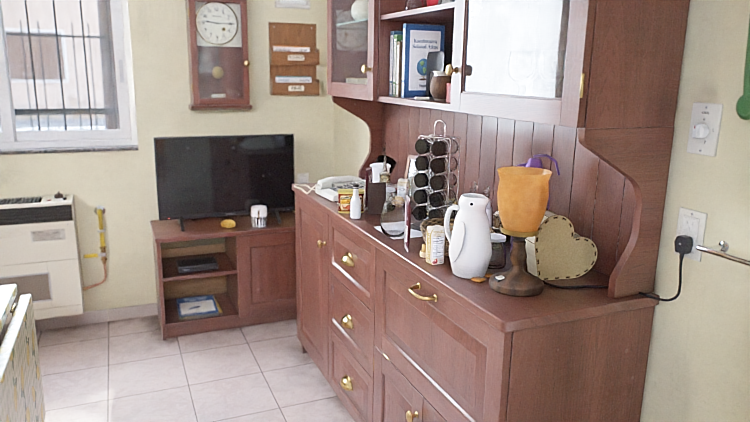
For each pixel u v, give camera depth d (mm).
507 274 1488
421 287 1676
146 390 2632
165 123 3245
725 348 1336
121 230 3273
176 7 3144
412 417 1740
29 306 1720
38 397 1750
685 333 1429
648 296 1452
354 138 3323
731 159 1289
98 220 3185
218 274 3152
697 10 1337
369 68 2279
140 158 3233
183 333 3167
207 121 3329
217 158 3157
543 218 1543
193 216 3173
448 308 1542
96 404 2517
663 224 1464
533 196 1393
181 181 3109
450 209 1606
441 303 1575
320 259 2536
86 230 3203
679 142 1405
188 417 2434
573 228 1546
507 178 1407
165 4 3120
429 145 1953
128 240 3299
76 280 3059
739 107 1223
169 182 3087
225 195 3215
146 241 3338
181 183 3112
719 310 1342
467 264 1541
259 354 2981
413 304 1736
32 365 1691
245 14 3163
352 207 2158
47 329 3222
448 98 1876
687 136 1385
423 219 2012
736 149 1277
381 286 1940
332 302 2430
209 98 3186
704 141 1337
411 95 2196
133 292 3369
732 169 1289
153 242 3256
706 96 1333
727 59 1281
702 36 1331
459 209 1562
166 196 3096
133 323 3315
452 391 1563
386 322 1940
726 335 1331
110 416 2432
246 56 3211
